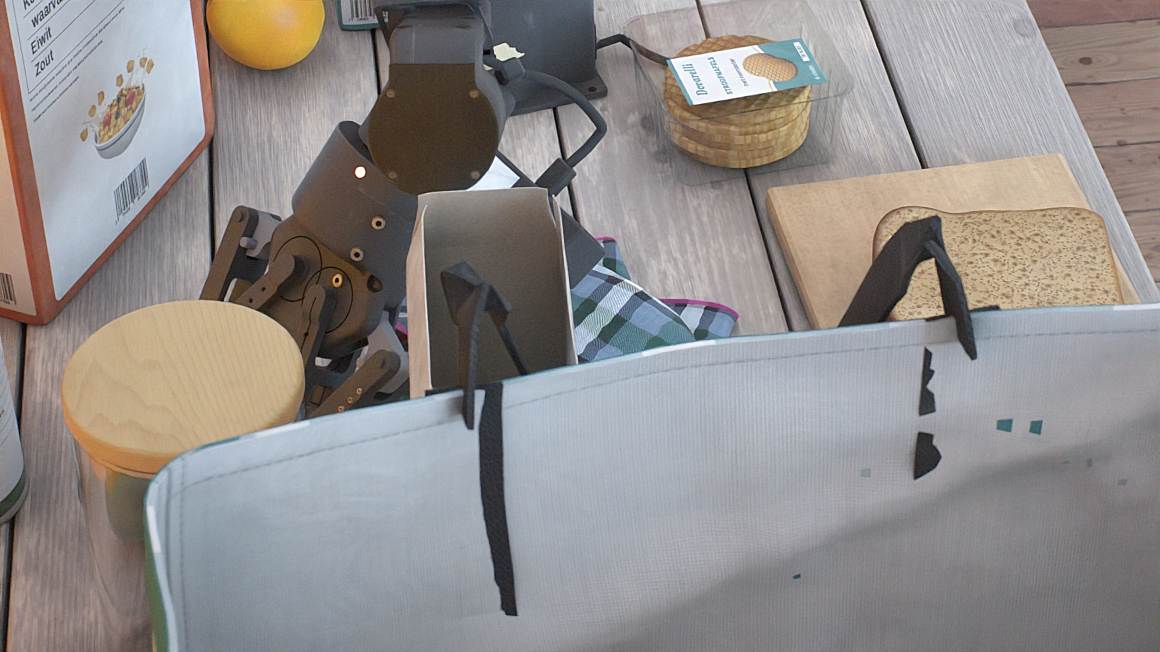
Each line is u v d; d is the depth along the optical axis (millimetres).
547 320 1252
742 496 992
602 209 1556
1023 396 975
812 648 1021
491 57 1298
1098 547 1014
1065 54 3201
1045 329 960
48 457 1398
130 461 1147
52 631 1301
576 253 1334
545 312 1249
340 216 1290
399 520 935
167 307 1218
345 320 1307
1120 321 955
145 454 1143
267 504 901
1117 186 2996
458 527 954
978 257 1409
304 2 1638
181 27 1547
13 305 1476
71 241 1482
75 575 1330
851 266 1483
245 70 1671
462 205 1209
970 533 1005
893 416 978
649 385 965
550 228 1218
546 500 968
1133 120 3094
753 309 1483
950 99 1636
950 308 957
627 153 1599
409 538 943
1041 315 954
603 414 963
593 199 1564
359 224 1288
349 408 1294
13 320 1484
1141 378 972
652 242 1532
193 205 1565
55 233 1464
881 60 1671
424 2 1254
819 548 998
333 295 1312
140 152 1532
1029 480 996
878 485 990
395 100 1229
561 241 1216
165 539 890
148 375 1180
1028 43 1682
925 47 1680
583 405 956
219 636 934
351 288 1309
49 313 1479
